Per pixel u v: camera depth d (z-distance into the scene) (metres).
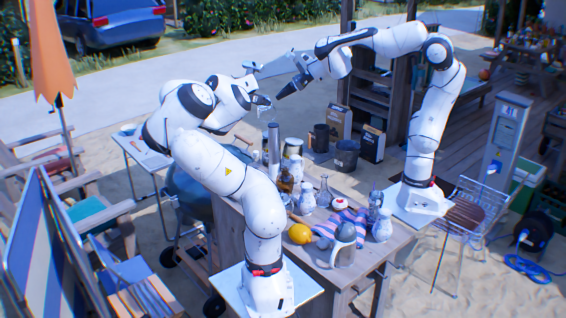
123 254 2.930
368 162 4.168
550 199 3.055
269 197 1.075
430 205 1.638
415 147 1.492
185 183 2.178
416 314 2.452
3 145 3.222
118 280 2.144
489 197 2.970
